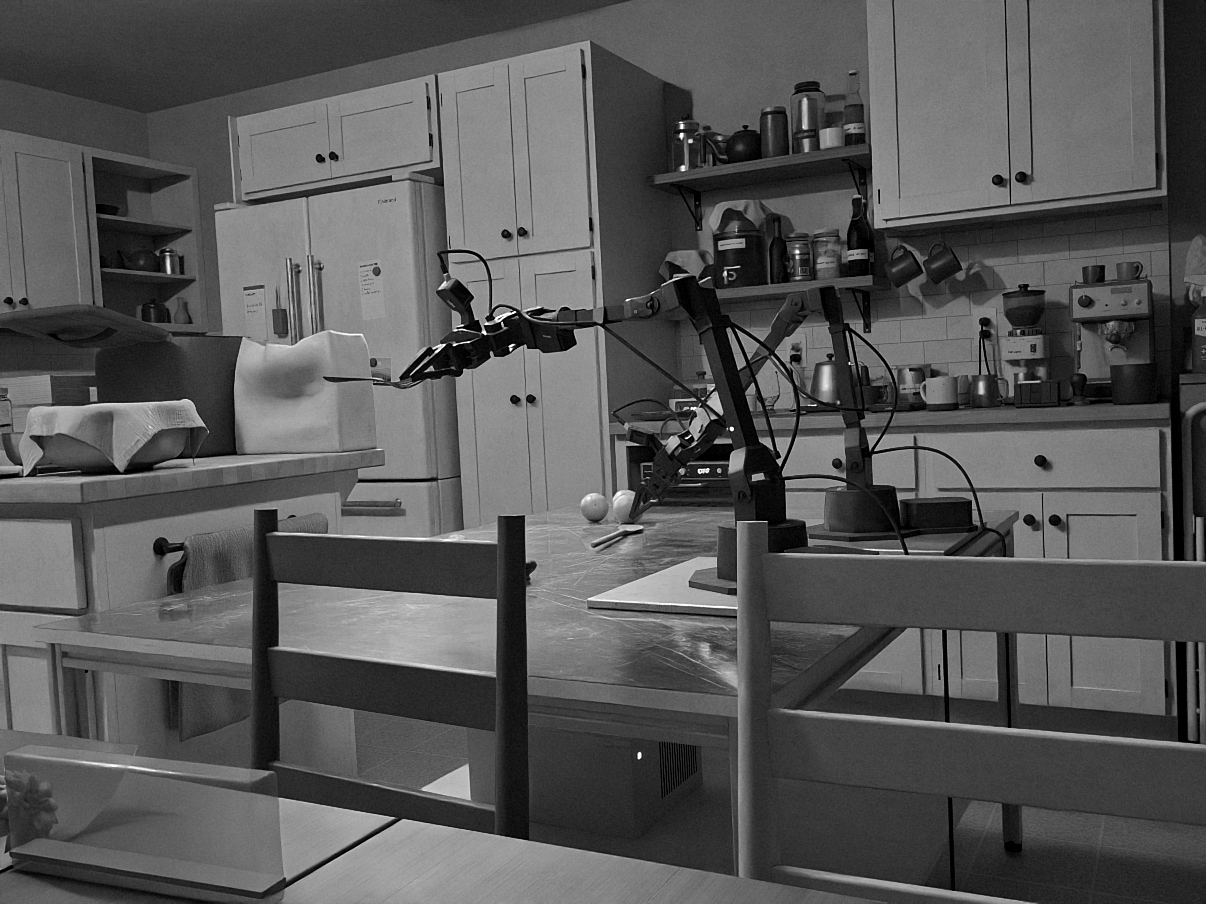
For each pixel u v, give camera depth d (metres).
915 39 3.258
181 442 2.002
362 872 0.613
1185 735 2.982
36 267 4.354
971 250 3.526
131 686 1.859
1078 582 0.780
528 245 3.620
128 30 4.081
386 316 3.735
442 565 1.068
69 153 4.485
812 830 1.911
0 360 4.546
